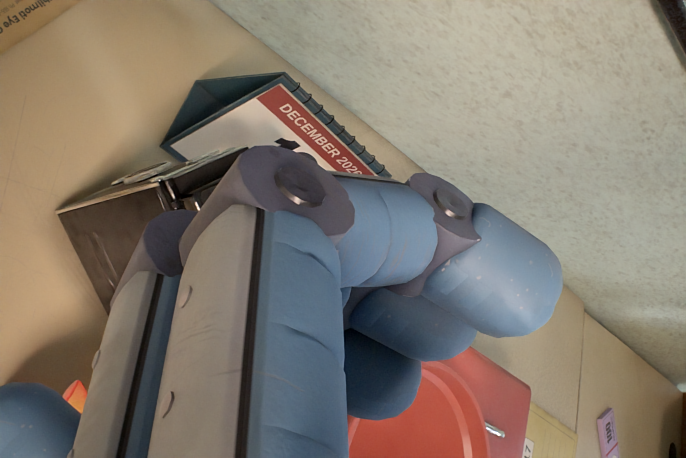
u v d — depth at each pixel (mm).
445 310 88
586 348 1199
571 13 571
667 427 1542
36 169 477
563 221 943
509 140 777
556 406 1076
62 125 497
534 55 632
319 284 58
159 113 567
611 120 706
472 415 501
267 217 62
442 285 84
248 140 556
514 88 685
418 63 673
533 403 1001
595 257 1038
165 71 577
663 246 964
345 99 753
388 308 93
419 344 95
